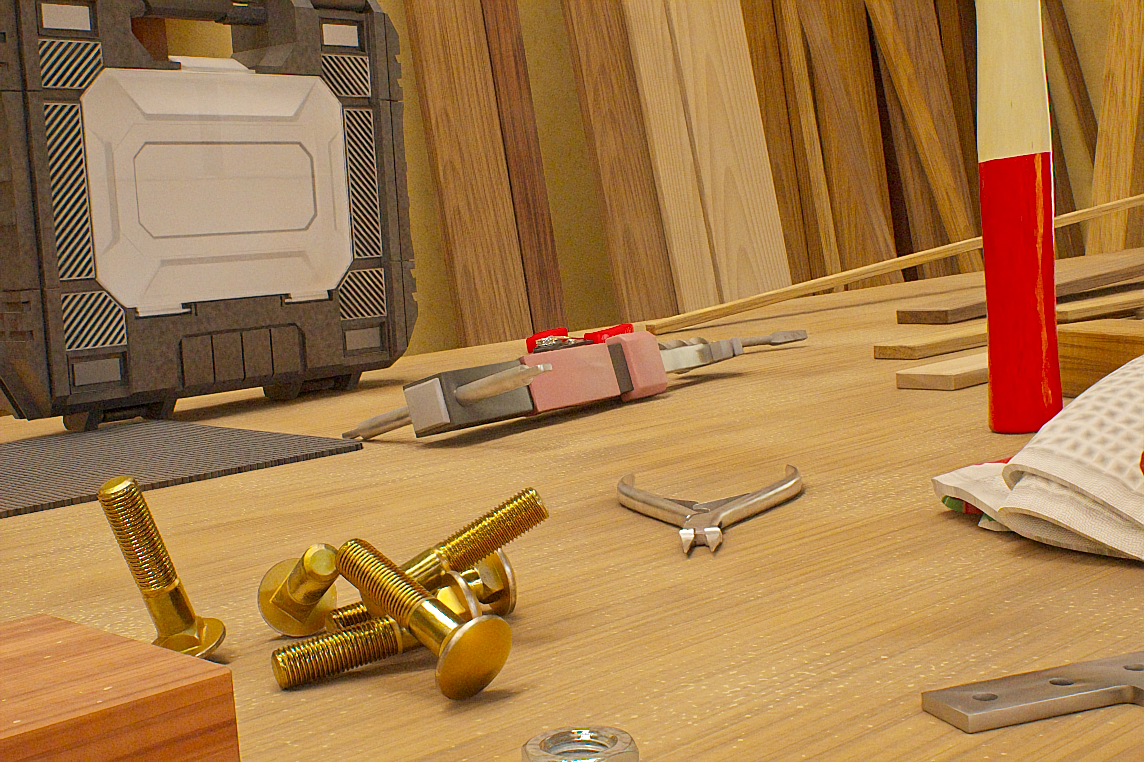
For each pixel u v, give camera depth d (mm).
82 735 258
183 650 445
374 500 686
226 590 538
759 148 3806
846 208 4105
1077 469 496
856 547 532
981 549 516
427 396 818
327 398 1086
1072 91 4431
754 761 341
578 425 867
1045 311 727
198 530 648
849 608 457
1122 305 1176
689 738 358
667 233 3582
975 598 458
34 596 550
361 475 754
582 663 422
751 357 1145
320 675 419
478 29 3400
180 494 739
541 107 3730
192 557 596
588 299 3847
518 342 1412
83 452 882
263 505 694
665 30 3645
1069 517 490
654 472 703
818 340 1231
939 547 523
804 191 4073
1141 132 3873
